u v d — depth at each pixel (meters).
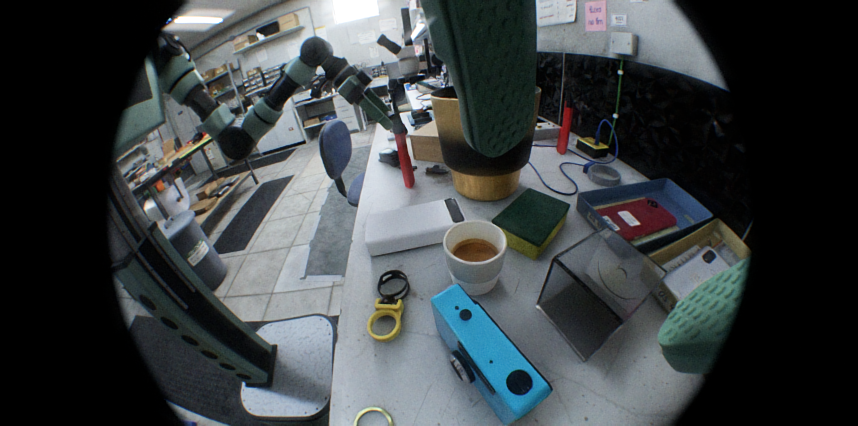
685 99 0.247
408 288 0.263
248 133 0.486
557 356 0.180
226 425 0.637
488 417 0.150
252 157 4.157
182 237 1.113
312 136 4.260
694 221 0.260
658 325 0.171
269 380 0.649
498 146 0.076
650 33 0.266
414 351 0.206
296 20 2.970
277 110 0.496
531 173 0.444
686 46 0.203
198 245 1.242
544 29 0.589
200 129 3.731
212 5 1.717
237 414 0.697
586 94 0.510
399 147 0.401
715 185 0.226
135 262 0.291
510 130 0.073
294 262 1.539
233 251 1.720
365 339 0.221
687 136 0.266
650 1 0.225
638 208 0.299
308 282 1.378
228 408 0.711
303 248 1.653
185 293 0.435
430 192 0.432
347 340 0.221
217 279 1.388
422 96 1.338
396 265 0.299
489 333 0.153
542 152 0.517
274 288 1.357
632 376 0.143
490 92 0.057
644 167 0.387
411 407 0.164
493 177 0.351
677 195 0.303
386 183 0.483
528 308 0.225
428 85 0.922
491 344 0.146
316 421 0.575
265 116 0.480
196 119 3.584
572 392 0.151
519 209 0.306
